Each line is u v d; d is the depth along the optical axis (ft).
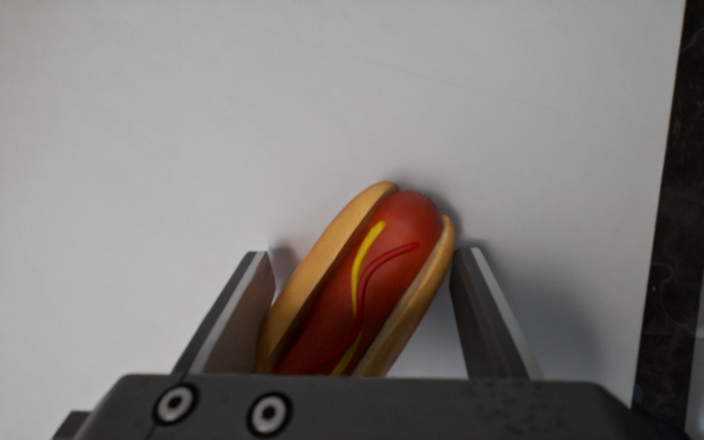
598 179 0.441
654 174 0.437
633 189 0.440
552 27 0.434
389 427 0.186
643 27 0.428
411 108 0.449
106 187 0.477
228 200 0.469
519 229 0.450
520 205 0.448
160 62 0.463
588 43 0.433
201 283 0.477
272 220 0.467
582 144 0.440
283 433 0.187
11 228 0.487
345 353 0.368
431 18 0.441
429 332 0.464
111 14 0.463
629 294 0.447
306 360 0.371
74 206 0.481
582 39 0.433
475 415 0.188
